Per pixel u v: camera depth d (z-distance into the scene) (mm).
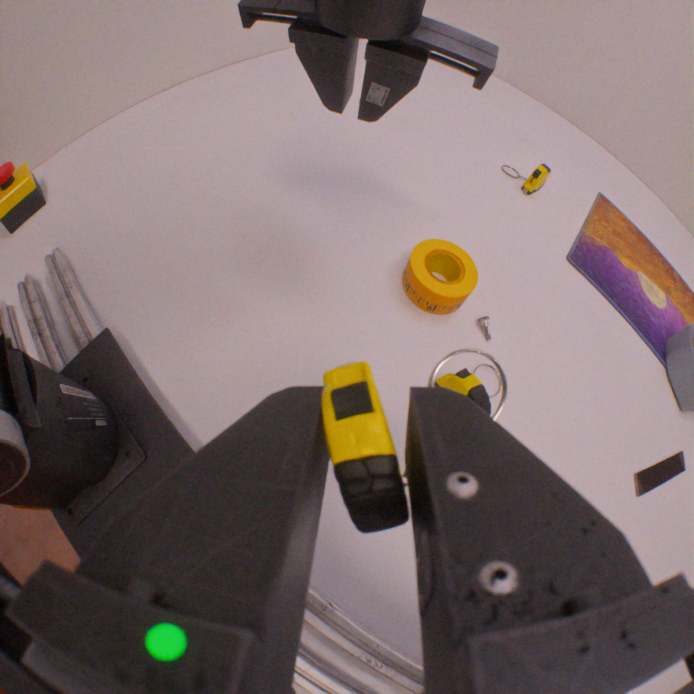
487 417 77
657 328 325
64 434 132
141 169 339
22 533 661
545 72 519
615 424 266
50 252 278
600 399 275
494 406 262
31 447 107
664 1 181
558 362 286
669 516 226
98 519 168
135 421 201
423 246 283
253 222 313
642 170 504
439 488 56
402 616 188
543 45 468
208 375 248
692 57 227
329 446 73
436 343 279
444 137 421
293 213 323
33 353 231
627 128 468
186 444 200
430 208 347
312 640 175
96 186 324
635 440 260
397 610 190
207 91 434
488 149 426
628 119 451
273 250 301
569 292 326
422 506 63
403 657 159
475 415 79
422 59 135
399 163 377
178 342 255
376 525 74
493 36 530
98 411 172
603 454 252
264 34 479
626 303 332
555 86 529
